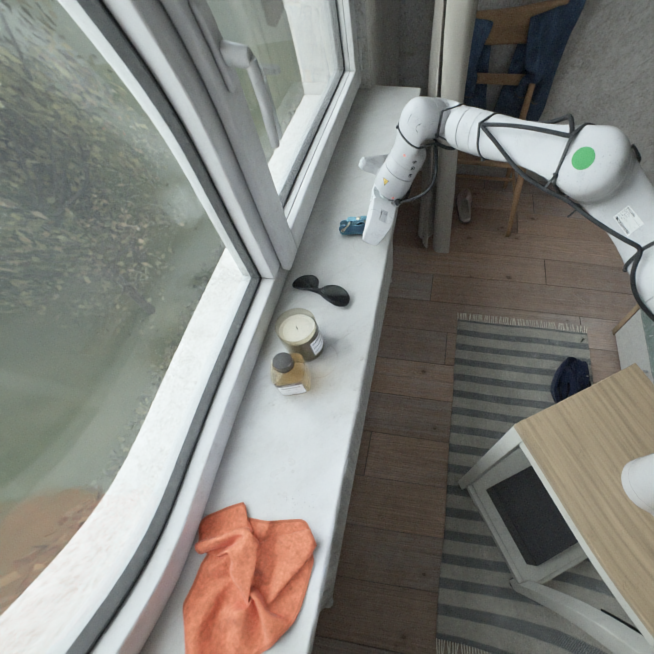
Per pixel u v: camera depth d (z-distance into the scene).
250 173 0.595
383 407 1.573
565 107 1.893
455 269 1.943
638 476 0.599
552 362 1.657
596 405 0.716
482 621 1.193
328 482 0.627
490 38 1.599
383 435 1.513
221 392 0.659
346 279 0.845
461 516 1.354
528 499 1.148
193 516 0.573
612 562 0.585
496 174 2.288
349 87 1.087
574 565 1.265
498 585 1.241
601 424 0.697
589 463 0.662
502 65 1.773
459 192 2.238
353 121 1.162
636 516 0.617
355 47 1.097
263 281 0.782
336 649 1.172
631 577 0.578
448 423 1.533
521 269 1.932
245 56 0.464
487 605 1.213
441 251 1.926
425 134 0.634
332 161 1.060
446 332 1.755
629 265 0.481
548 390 1.591
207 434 0.621
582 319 1.772
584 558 1.160
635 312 1.552
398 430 1.522
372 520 1.359
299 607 0.534
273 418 0.684
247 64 0.469
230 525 0.587
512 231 2.069
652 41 1.712
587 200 0.493
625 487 0.633
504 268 1.938
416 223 2.116
